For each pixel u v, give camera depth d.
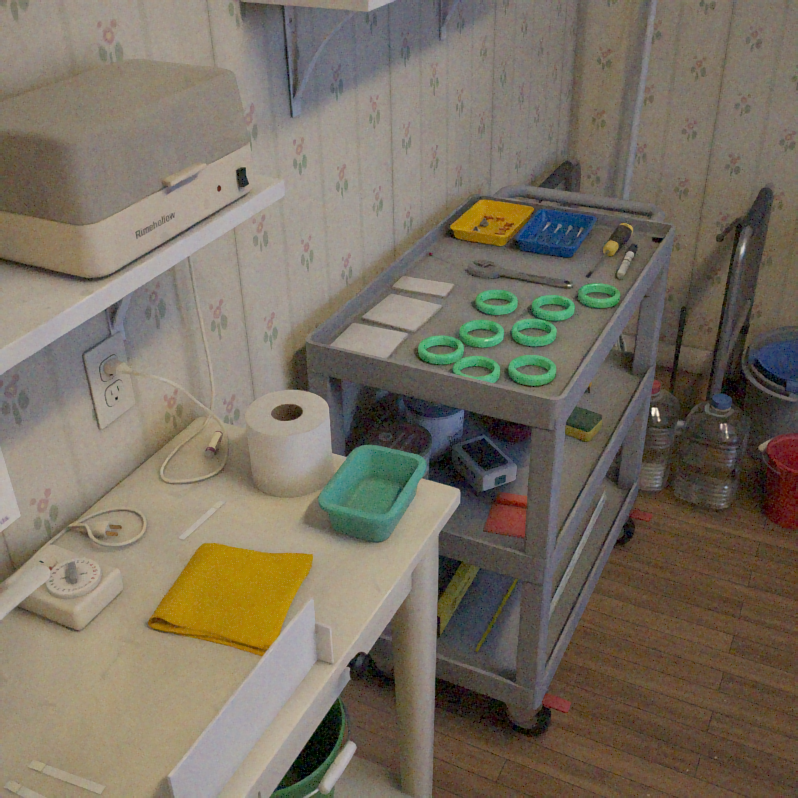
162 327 1.351
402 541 1.220
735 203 2.768
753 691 2.013
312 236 1.666
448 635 1.950
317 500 1.292
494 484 1.807
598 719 1.962
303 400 1.315
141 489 1.321
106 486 1.319
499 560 1.663
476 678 1.842
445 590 1.984
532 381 1.531
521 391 1.471
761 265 2.822
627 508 2.257
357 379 1.604
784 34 2.501
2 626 1.112
